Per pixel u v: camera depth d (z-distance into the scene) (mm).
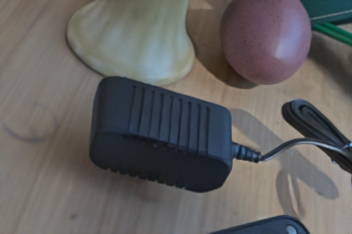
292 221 241
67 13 322
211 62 356
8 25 293
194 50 356
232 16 327
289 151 337
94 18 300
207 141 246
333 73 418
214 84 343
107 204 254
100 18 298
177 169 247
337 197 331
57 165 253
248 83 360
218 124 255
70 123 272
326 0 361
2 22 292
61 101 278
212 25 384
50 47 298
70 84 288
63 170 253
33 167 246
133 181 269
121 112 232
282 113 297
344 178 345
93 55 299
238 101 344
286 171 324
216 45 371
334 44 449
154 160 241
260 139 331
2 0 304
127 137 229
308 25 337
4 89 265
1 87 264
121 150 235
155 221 261
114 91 238
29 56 286
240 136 325
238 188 299
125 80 245
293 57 324
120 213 254
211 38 373
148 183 272
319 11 368
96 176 260
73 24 307
